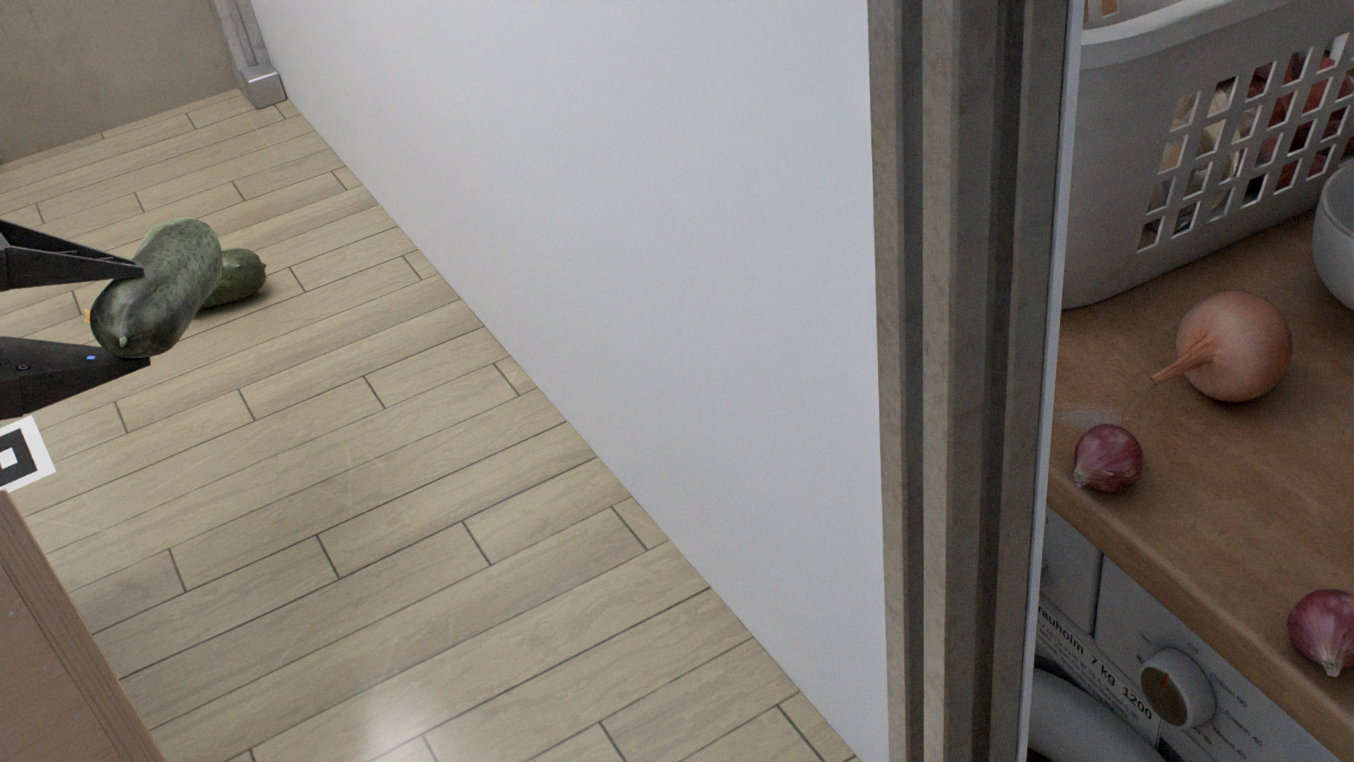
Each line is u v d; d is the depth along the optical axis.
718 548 0.810
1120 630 0.922
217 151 1.449
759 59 0.522
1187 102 1.128
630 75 0.639
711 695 0.787
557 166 0.789
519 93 0.797
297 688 0.829
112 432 1.064
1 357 0.786
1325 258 0.922
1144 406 0.899
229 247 1.279
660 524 0.899
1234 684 0.825
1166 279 1.011
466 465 0.981
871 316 0.525
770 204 0.563
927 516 0.464
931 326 0.411
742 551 0.773
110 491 1.005
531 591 0.872
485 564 0.896
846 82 0.473
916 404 0.451
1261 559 0.781
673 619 0.838
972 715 0.528
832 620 0.692
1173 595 0.789
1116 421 0.891
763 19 0.506
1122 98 0.848
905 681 0.539
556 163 0.788
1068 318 0.986
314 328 1.150
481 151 0.919
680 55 0.582
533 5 0.717
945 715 0.519
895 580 0.508
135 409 1.085
